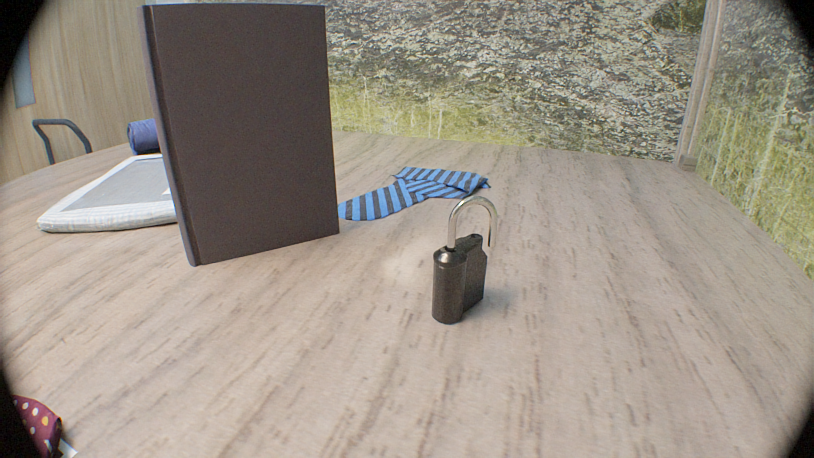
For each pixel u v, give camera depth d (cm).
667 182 64.7
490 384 24.0
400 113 92.9
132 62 183.5
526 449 19.8
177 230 43.6
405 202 52.4
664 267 37.6
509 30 78.1
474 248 28.5
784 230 41.5
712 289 33.8
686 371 24.6
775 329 28.1
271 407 21.9
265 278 34.7
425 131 92.8
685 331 28.4
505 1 76.0
